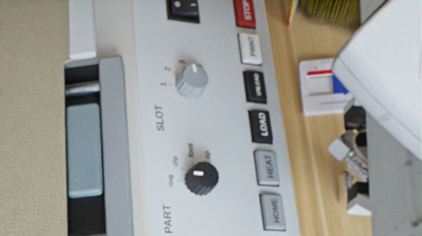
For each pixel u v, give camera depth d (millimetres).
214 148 374
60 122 343
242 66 401
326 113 414
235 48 405
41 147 340
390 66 183
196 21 402
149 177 357
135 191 353
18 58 363
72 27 359
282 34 442
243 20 409
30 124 347
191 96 379
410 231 256
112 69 365
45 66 357
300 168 408
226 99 389
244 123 386
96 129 340
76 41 356
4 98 356
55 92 350
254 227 362
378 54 185
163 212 352
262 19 419
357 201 331
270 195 368
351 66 192
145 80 379
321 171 404
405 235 260
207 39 402
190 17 401
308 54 433
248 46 402
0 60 365
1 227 330
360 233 386
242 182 371
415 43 182
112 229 333
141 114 370
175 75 386
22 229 327
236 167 373
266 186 374
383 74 185
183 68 389
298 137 415
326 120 414
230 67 398
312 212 397
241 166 375
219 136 378
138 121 368
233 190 368
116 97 359
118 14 395
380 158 289
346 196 371
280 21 446
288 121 420
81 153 337
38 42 363
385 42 184
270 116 392
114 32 391
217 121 382
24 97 353
